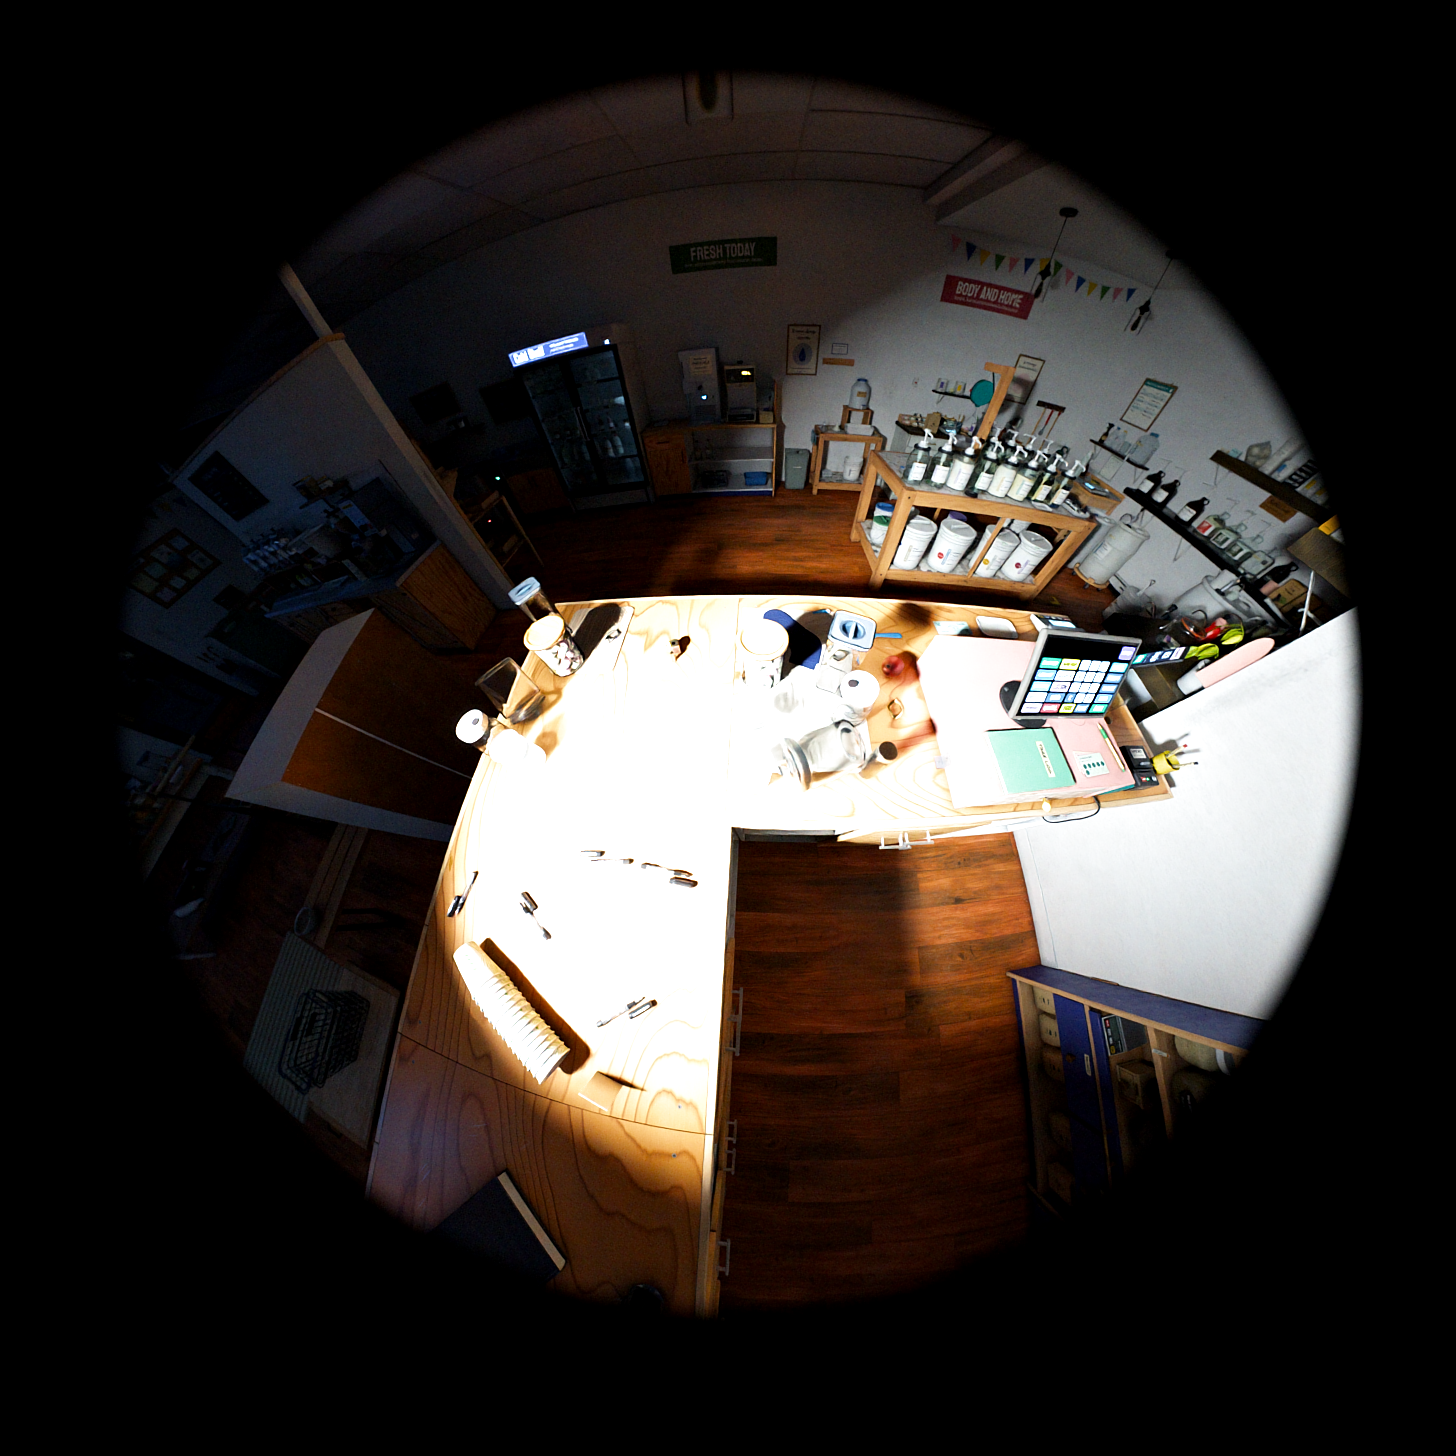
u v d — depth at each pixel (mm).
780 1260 516
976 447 1757
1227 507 1303
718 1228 376
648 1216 267
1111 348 1780
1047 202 811
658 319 2317
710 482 3730
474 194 927
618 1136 346
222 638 1900
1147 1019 468
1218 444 1246
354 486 1482
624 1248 232
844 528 3127
